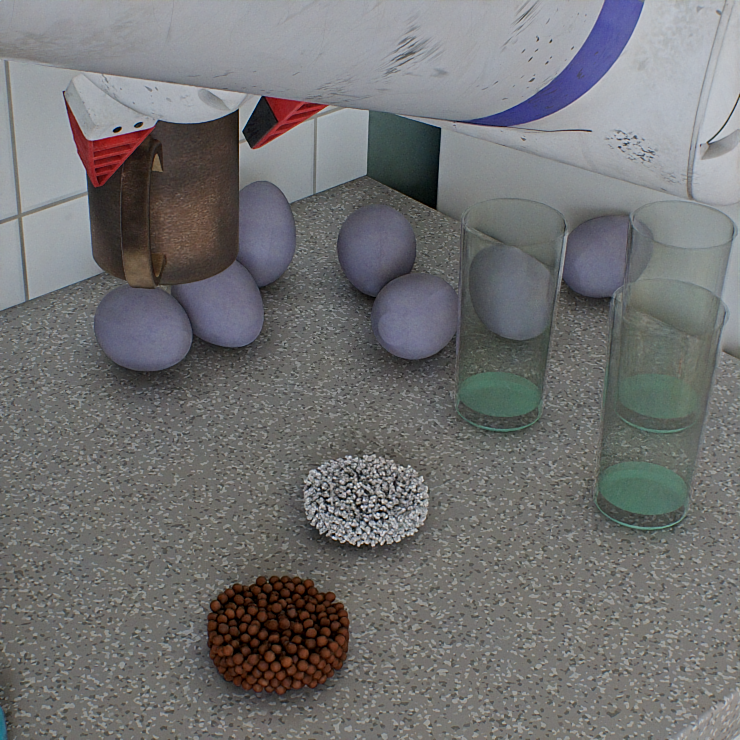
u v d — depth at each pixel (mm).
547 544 988
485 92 403
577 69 424
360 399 1116
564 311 1226
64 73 1152
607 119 461
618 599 947
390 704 869
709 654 910
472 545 985
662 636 921
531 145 494
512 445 1076
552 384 1140
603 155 476
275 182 1341
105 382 1124
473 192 1383
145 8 277
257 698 869
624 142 465
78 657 891
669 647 914
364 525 967
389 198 1377
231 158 862
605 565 973
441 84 382
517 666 897
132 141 774
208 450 1060
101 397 1108
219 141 847
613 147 469
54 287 1226
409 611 932
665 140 455
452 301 1141
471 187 1382
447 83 383
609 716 866
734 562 980
